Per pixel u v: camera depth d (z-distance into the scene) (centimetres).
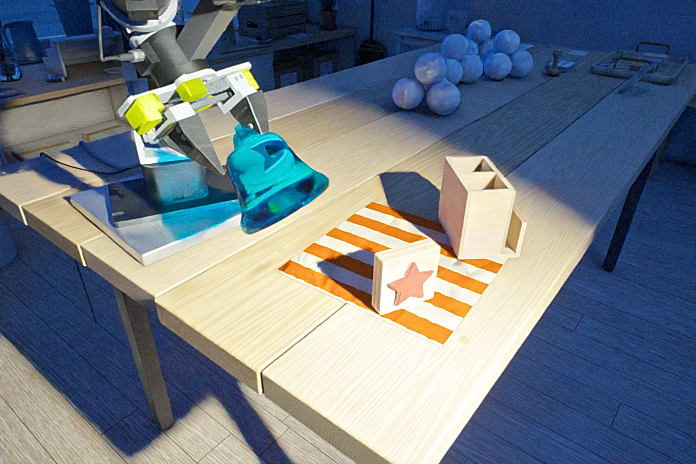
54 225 67.8
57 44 240.2
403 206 74.1
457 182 61.0
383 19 360.6
